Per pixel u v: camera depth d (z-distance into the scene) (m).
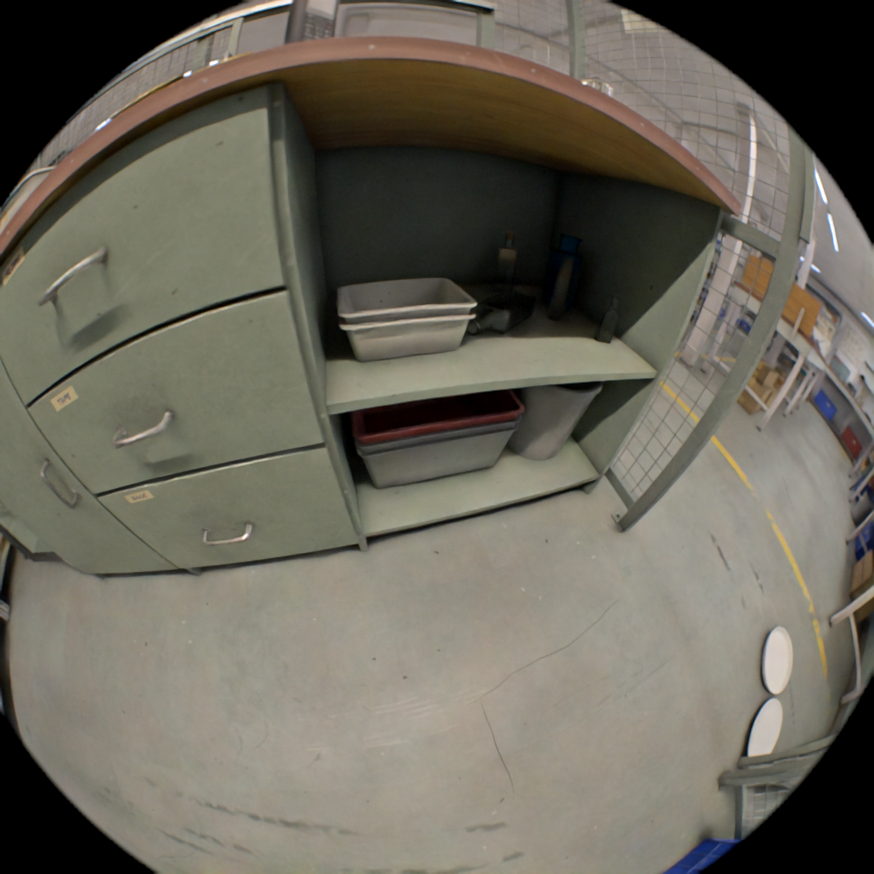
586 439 0.831
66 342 0.153
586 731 0.426
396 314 0.411
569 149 0.304
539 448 0.776
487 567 0.718
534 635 0.600
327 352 0.496
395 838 0.262
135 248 0.142
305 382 0.333
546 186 0.583
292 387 0.332
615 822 0.218
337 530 0.594
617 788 0.296
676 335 0.448
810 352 0.648
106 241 0.115
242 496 0.444
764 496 0.847
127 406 0.256
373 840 0.253
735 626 0.512
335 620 0.616
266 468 0.415
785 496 0.839
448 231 0.666
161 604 0.563
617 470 0.794
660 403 1.245
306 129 0.246
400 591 0.673
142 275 0.167
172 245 0.163
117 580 0.568
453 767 0.398
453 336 0.468
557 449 0.797
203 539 0.465
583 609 0.634
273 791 0.309
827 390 1.920
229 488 0.421
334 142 0.361
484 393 0.798
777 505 0.806
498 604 0.654
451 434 0.640
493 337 0.549
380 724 0.463
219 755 0.338
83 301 0.140
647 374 0.525
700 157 1.087
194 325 0.233
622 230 0.470
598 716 0.447
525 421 0.729
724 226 0.246
